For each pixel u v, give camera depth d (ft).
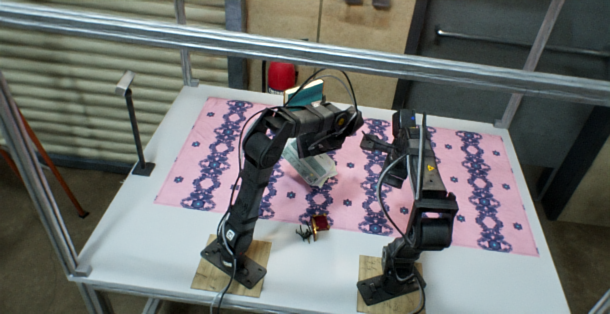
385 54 2.463
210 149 5.486
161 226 4.558
